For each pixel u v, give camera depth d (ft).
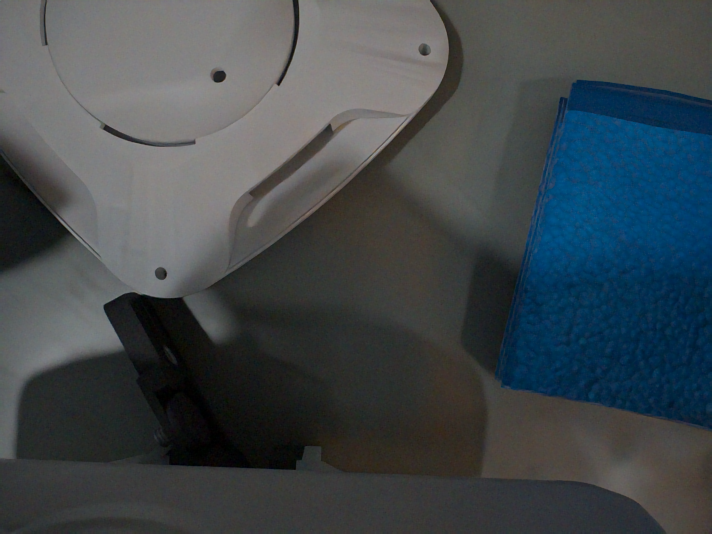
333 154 0.653
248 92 0.596
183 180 0.603
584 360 0.602
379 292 0.693
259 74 0.596
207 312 0.697
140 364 0.617
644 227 0.606
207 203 0.614
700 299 0.602
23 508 0.418
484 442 0.689
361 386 0.693
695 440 0.684
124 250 0.631
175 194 0.606
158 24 0.599
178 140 0.600
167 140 0.599
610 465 0.686
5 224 0.703
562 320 0.601
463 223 0.692
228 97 0.596
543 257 0.604
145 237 0.622
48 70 0.602
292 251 0.696
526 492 0.481
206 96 0.597
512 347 0.612
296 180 0.656
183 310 0.698
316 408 0.693
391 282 0.693
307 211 0.646
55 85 0.603
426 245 0.693
